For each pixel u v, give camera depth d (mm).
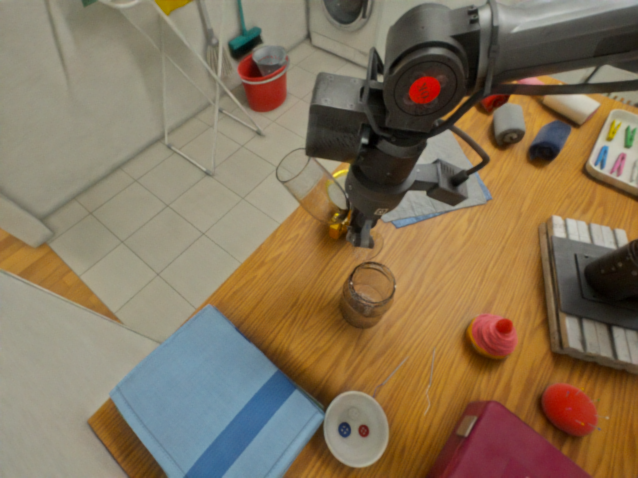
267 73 1988
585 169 656
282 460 356
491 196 618
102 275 1507
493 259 549
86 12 1351
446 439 413
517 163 665
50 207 1677
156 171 1849
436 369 458
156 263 1539
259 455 358
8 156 1408
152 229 1641
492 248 560
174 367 409
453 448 378
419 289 521
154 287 1475
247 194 1760
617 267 425
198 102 2074
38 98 1380
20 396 371
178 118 2017
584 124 727
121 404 386
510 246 562
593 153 645
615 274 429
